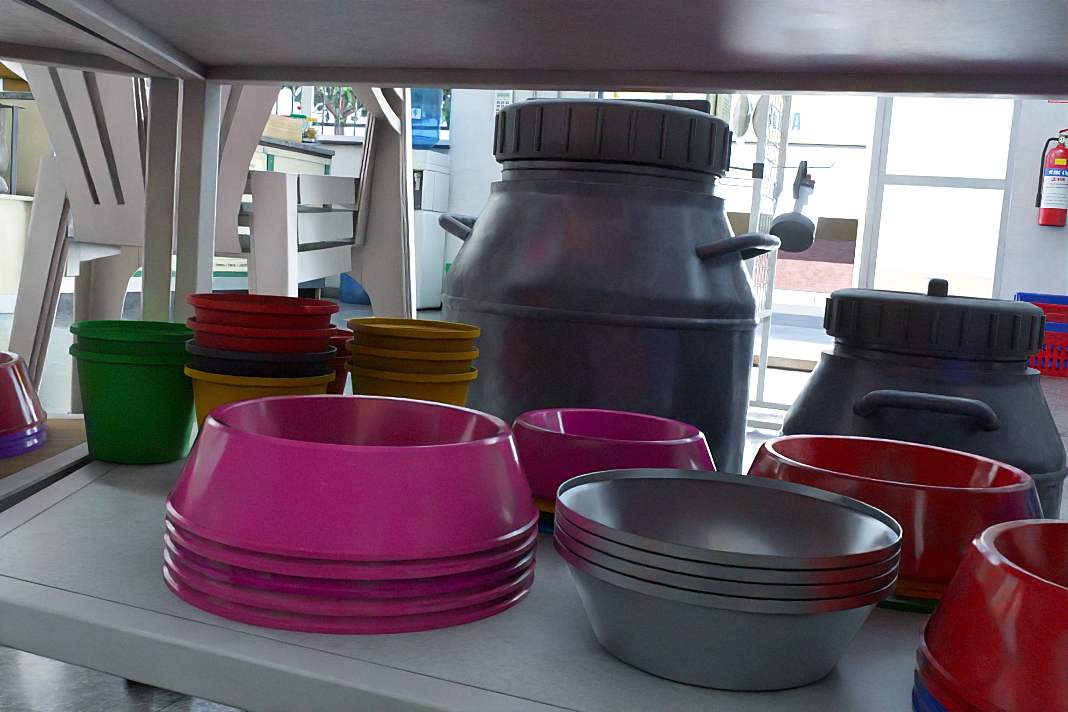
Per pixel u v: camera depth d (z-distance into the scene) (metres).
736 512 0.579
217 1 0.671
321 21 0.710
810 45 0.671
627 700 0.442
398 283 1.717
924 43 0.640
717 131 1.087
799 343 6.110
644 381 1.015
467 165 6.652
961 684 0.407
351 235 1.623
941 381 0.954
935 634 0.441
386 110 1.490
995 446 0.934
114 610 0.500
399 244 1.705
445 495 0.512
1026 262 5.545
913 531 0.591
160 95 0.956
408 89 1.644
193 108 0.959
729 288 1.062
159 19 0.746
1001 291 5.597
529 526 0.557
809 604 0.433
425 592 0.501
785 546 0.560
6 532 0.607
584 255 1.018
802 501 0.565
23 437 0.804
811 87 0.766
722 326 1.046
